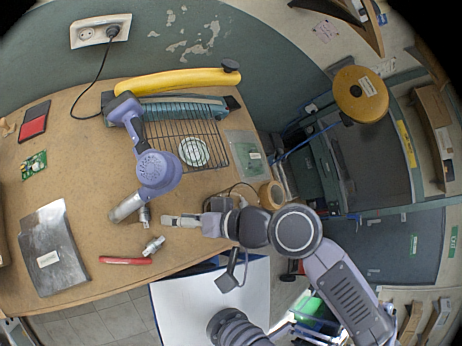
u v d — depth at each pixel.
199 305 0.566
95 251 0.305
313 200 1.836
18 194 0.197
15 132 0.171
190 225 0.230
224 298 0.620
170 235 0.399
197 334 0.541
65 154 0.279
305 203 1.916
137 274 0.346
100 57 0.231
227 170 0.505
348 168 1.287
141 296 1.052
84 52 0.179
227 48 0.358
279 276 1.759
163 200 0.400
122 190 0.353
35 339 0.400
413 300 0.527
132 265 0.344
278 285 1.741
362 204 1.117
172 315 0.511
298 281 1.953
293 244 0.138
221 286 0.192
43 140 0.239
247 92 0.670
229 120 0.540
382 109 0.301
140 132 0.277
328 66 0.416
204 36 0.289
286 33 0.268
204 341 0.549
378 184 1.008
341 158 1.145
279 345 1.706
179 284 0.542
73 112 0.284
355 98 0.389
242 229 0.180
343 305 0.102
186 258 0.411
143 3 0.110
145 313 1.040
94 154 0.321
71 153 0.288
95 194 0.319
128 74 0.359
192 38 0.289
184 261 0.407
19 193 0.200
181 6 0.154
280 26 0.238
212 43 0.325
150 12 0.148
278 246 0.150
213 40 0.312
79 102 0.291
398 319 0.664
